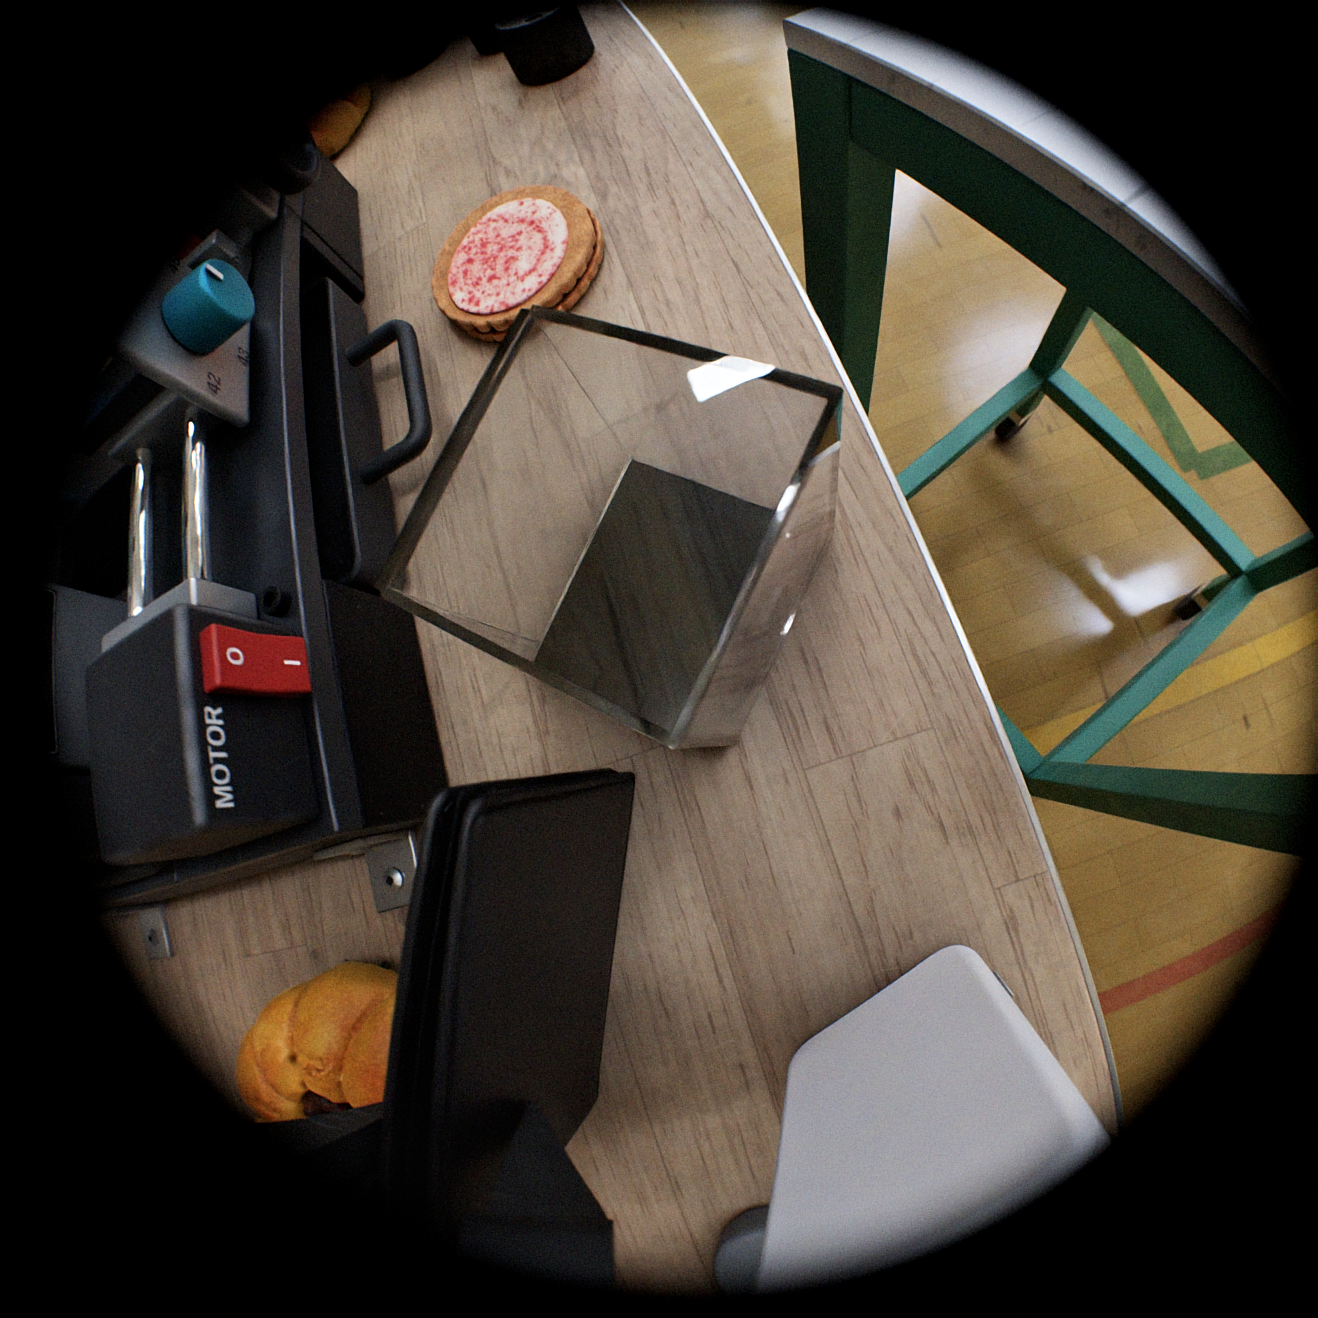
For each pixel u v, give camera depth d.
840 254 0.299
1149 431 0.948
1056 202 0.170
